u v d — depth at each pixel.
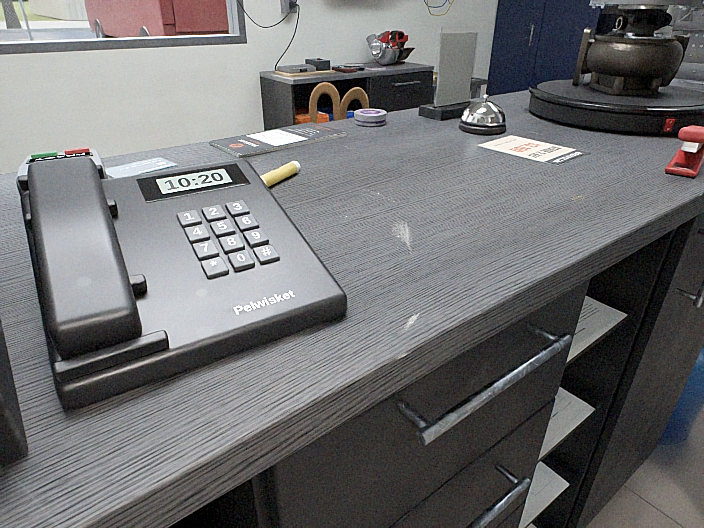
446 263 0.430
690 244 0.744
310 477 0.356
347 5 2.765
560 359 0.591
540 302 0.423
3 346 0.300
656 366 0.938
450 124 0.912
